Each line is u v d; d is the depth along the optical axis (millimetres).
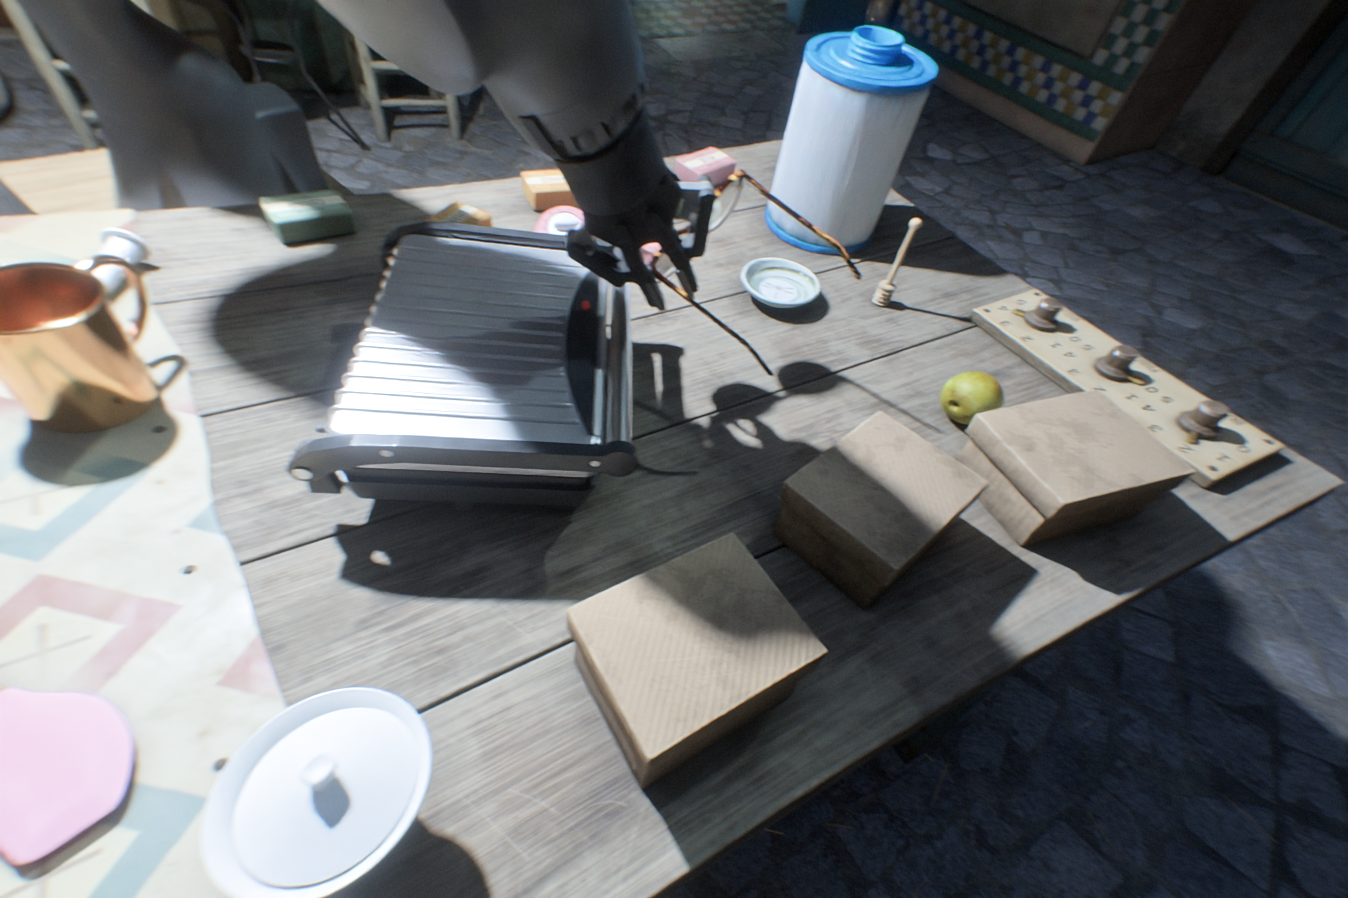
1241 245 2815
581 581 559
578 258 587
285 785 372
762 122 3152
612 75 448
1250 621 1626
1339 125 2881
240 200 1041
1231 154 3147
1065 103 3162
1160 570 648
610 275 605
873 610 578
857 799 1245
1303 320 2500
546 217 851
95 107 970
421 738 398
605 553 580
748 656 457
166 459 590
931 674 546
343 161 2446
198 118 972
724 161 1033
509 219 907
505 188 956
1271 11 2970
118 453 588
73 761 429
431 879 419
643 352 765
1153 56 2893
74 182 1124
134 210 1033
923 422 744
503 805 447
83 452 585
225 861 357
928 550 628
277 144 1082
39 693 453
